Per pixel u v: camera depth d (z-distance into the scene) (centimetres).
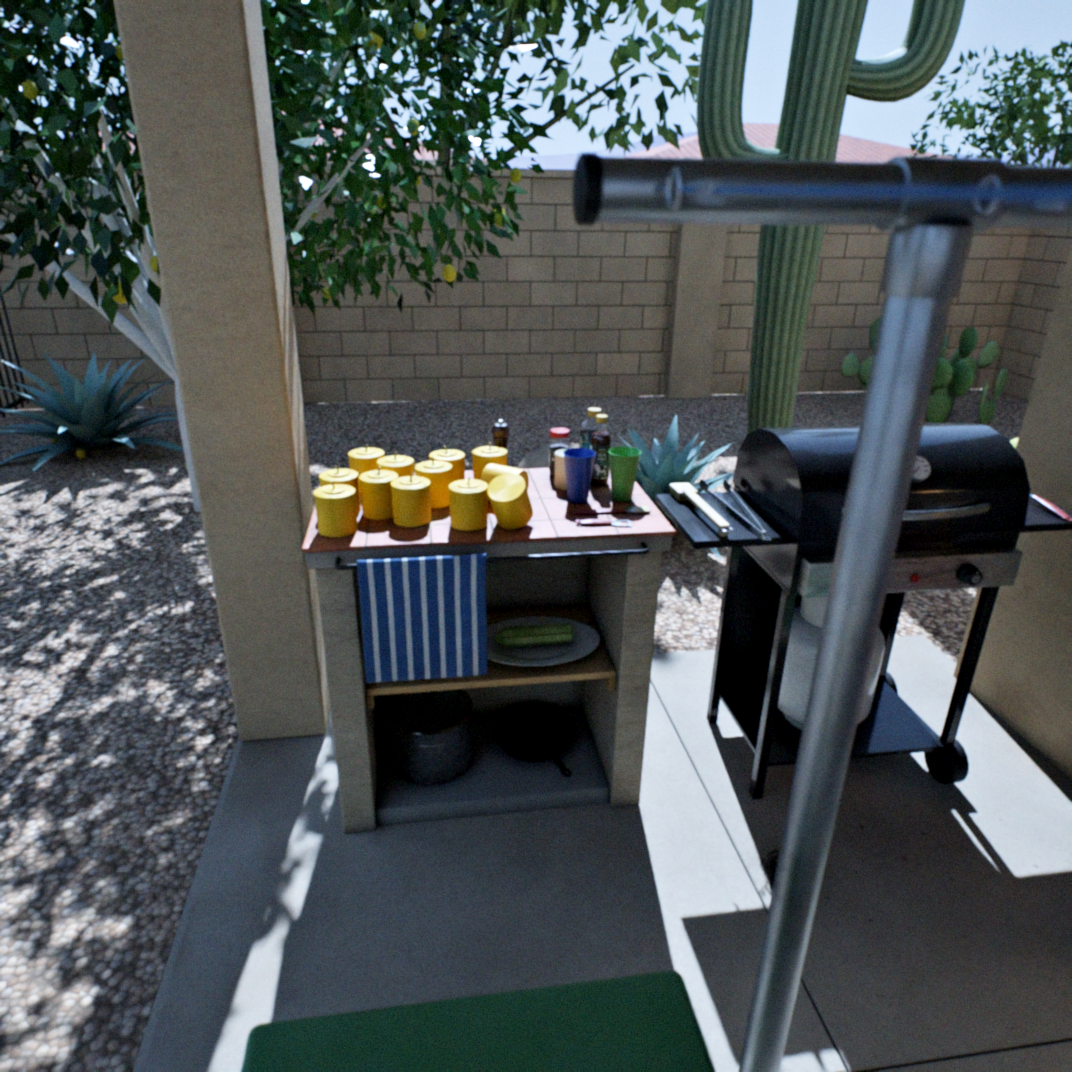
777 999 88.6
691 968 179.7
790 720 243.0
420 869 205.2
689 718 267.0
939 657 305.4
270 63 293.5
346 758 205.8
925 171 54.0
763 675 262.8
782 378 536.4
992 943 186.8
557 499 208.7
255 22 188.6
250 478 217.4
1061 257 671.8
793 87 476.7
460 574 180.9
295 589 232.9
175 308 197.1
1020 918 193.5
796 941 84.7
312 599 238.4
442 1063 72.8
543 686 256.8
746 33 461.1
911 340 58.9
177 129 181.8
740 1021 168.1
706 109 474.5
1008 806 229.8
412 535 185.0
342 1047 74.1
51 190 459.5
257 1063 72.6
